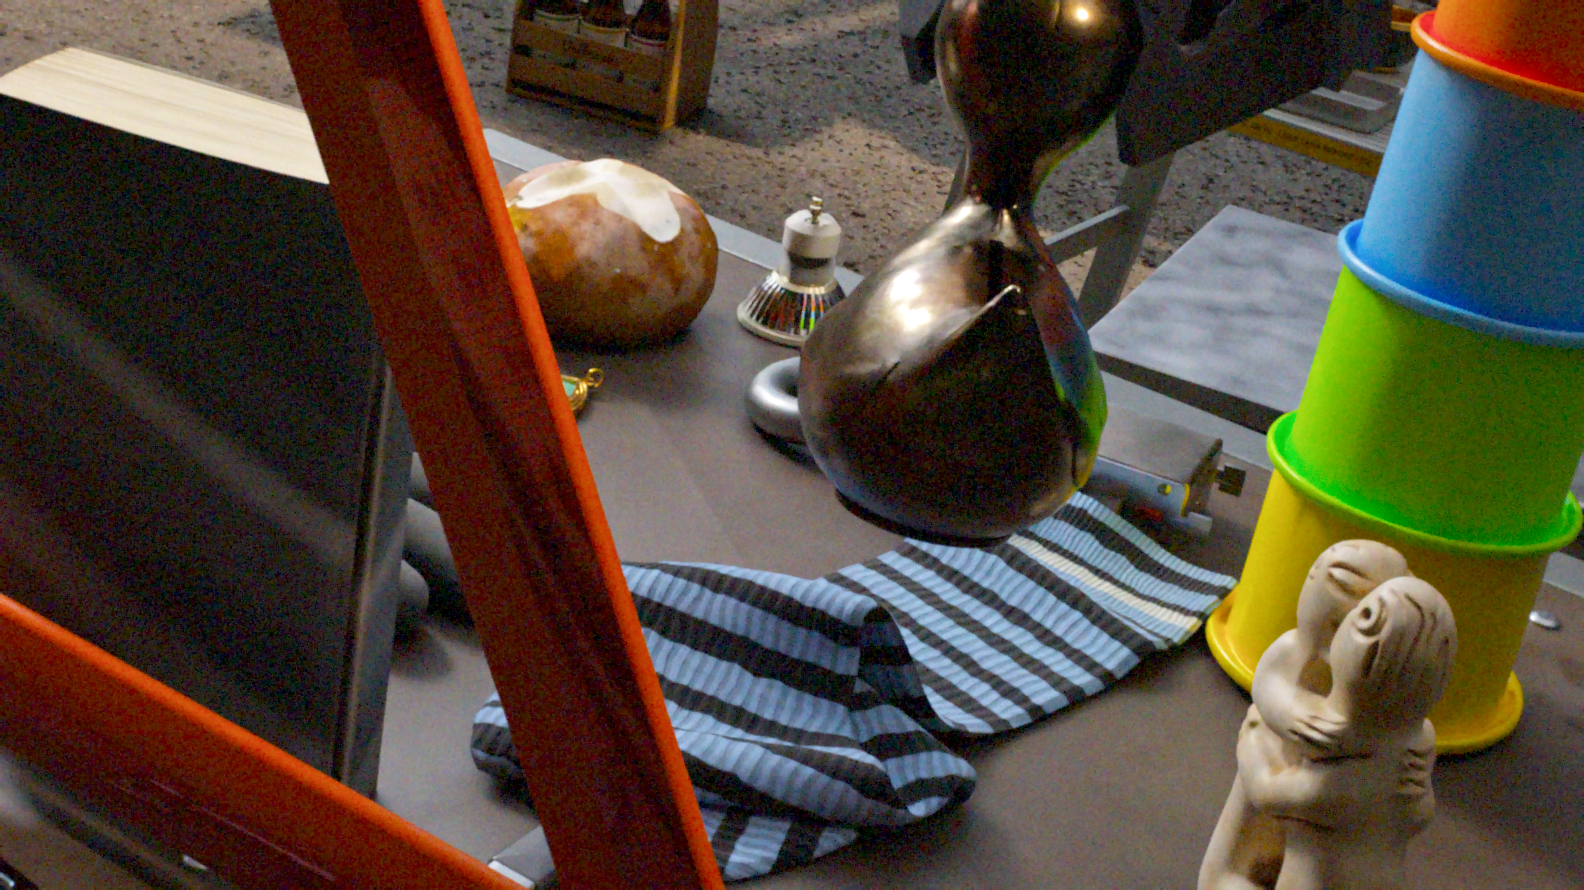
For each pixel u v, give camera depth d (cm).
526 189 87.6
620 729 45.7
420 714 63.2
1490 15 62.2
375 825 49.7
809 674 63.0
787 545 75.5
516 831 59.1
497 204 43.7
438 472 46.4
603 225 85.5
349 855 50.5
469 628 67.7
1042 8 45.9
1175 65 46.0
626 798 46.2
